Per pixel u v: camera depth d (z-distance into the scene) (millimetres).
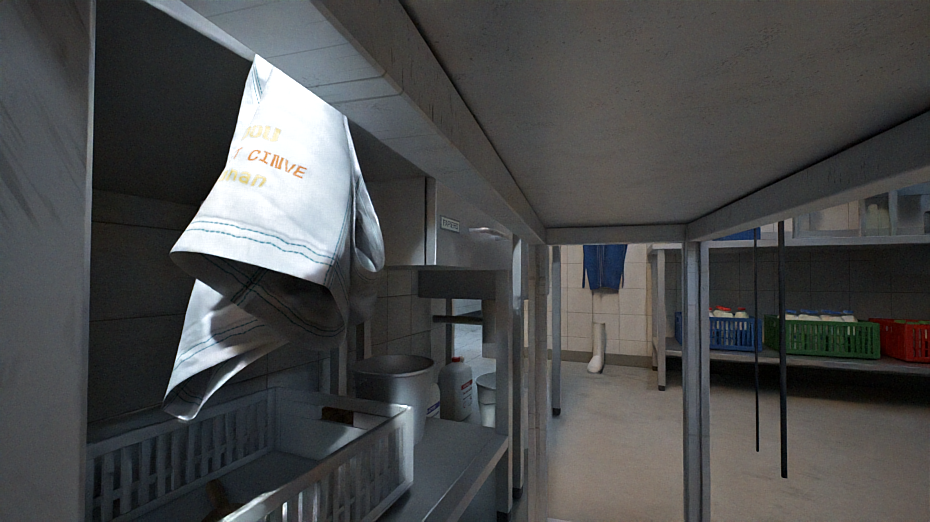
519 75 204
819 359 2004
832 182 330
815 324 2075
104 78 318
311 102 234
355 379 962
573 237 816
